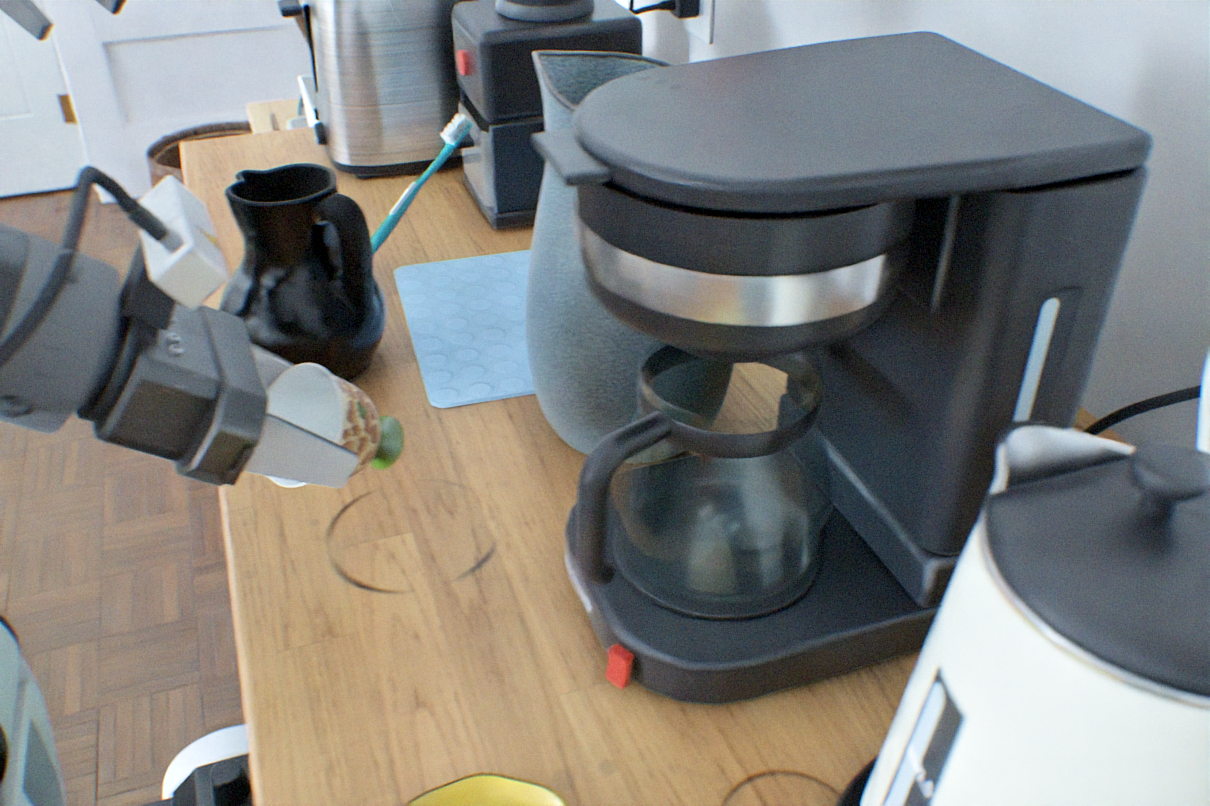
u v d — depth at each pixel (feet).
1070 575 1.085
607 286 1.555
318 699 1.883
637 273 1.496
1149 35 2.005
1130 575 1.076
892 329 1.792
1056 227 1.505
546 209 2.175
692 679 1.809
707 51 3.783
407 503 2.314
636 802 1.713
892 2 2.725
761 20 3.377
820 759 1.779
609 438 1.690
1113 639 1.026
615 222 1.492
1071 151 1.452
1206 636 1.017
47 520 6.812
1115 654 1.018
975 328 1.592
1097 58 2.133
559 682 1.913
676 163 1.411
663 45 4.136
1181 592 1.056
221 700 5.641
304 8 3.588
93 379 1.703
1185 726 1.014
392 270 3.183
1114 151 1.470
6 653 3.089
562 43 3.114
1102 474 1.222
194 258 1.629
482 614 2.048
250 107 6.868
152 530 6.730
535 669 1.937
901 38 1.861
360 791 1.731
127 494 7.018
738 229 1.400
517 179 3.290
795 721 1.842
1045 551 1.114
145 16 9.885
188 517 6.831
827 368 2.027
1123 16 2.053
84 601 6.231
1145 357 2.165
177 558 6.523
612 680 1.861
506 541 2.215
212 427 1.730
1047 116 1.550
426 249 3.294
